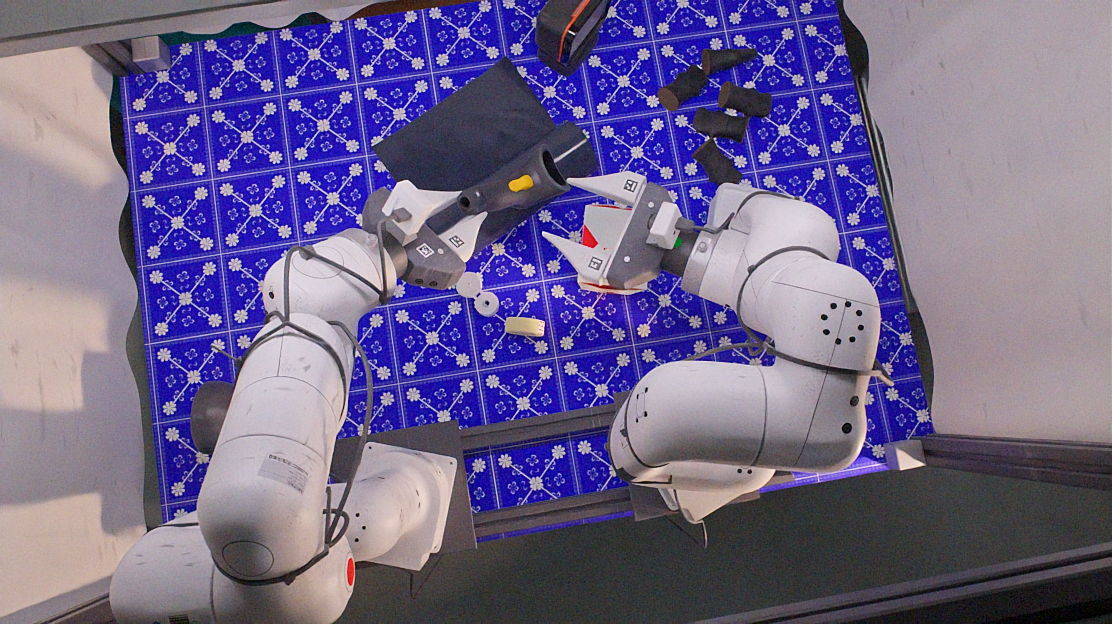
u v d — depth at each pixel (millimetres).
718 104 1091
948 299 988
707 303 1059
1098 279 727
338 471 978
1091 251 728
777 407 526
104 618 788
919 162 1012
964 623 359
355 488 724
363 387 1029
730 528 1787
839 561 1785
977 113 876
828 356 516
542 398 1034
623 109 1092
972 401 955
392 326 1041
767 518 1793
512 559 1763
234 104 1075
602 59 1101
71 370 875
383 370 1033
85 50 1014
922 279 1034
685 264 767
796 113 1099
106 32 373
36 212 861
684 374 541
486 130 1079
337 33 1094
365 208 728
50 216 888
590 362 1043
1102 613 368
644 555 1773
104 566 886
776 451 530
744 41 1111
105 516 914
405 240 683
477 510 1012
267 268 1046
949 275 970
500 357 1040
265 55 1086
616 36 1106
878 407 1047
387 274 659
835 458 533
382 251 617
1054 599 361
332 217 1058
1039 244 796
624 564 1769
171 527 553
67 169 922
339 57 1089
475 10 1105
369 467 906
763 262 624
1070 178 739
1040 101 767
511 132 1080
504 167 996
